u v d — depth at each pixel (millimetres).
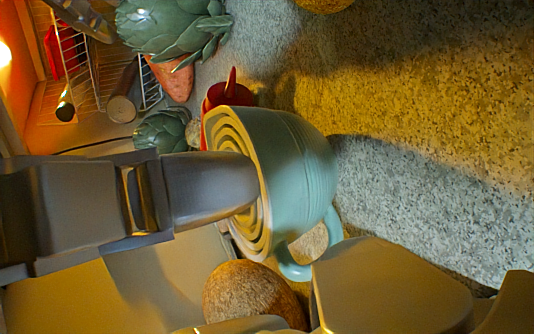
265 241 175
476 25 108
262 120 178
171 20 288
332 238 187
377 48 161
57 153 691
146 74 798
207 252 588
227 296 287
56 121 809
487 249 125
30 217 53
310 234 277
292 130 184
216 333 90
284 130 179
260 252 199
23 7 783
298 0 167
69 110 715
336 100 204
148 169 83
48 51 656
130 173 91
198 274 550
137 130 568
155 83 1023
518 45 96
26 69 824
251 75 318
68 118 728
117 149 760
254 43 295
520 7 91
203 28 300
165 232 82
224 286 296
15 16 766
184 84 513
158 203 83
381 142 176
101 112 867
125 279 516
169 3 281
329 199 195
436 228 151
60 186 57
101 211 67
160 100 949
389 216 182
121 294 493
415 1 131
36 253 53
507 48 100
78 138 770
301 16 216
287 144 173
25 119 764
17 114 703
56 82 966
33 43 863
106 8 963
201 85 507
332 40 193
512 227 112
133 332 449
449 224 143
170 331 463
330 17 189
